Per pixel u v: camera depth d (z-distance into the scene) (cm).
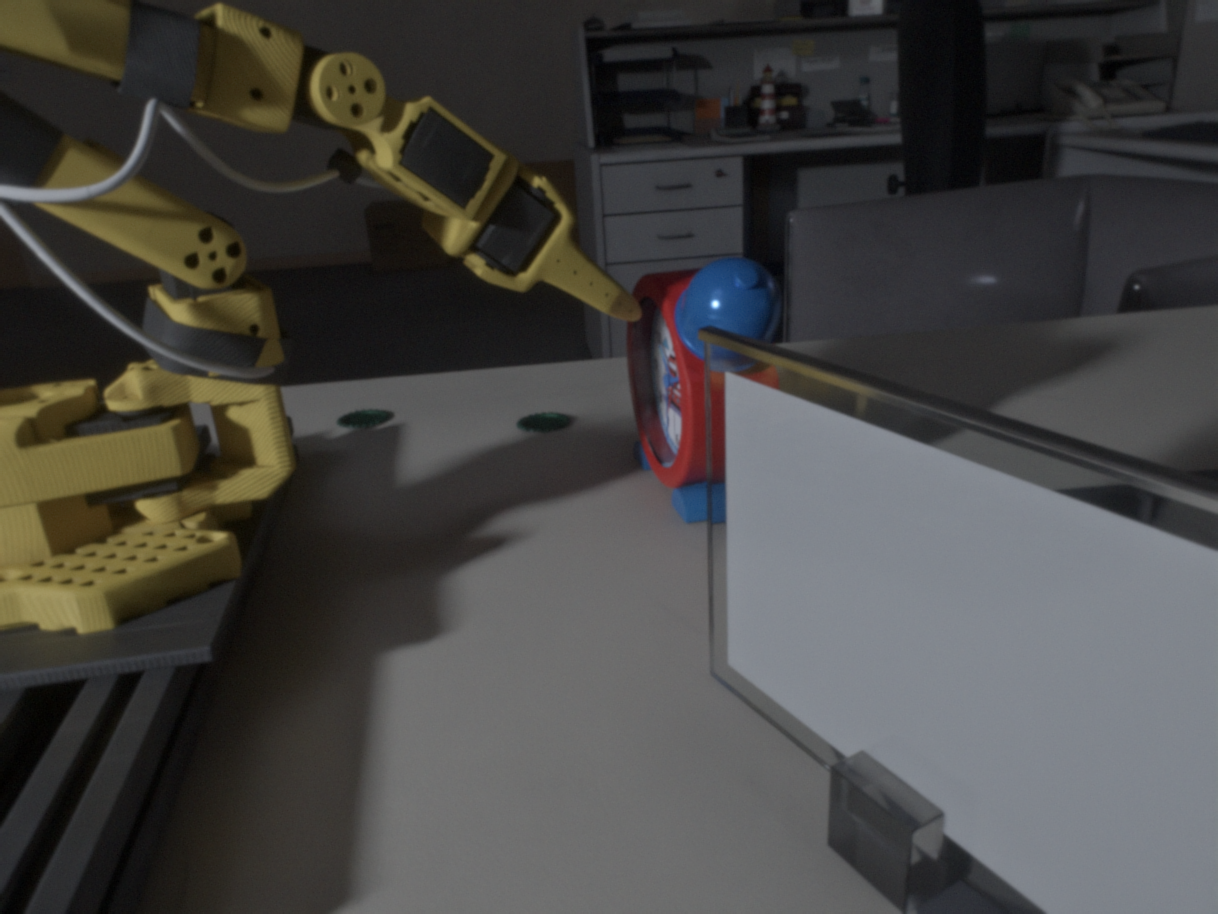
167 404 35.0
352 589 41.6
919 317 157.4
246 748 31.8
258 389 35.8
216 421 37.1
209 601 34.0
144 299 492.4
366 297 464.1
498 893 25.5
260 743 32.0
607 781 29.3
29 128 28.5
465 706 33.3
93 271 543.9
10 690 30.5
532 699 33.4
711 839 26.9
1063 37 333.2
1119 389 60.0
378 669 35.7
